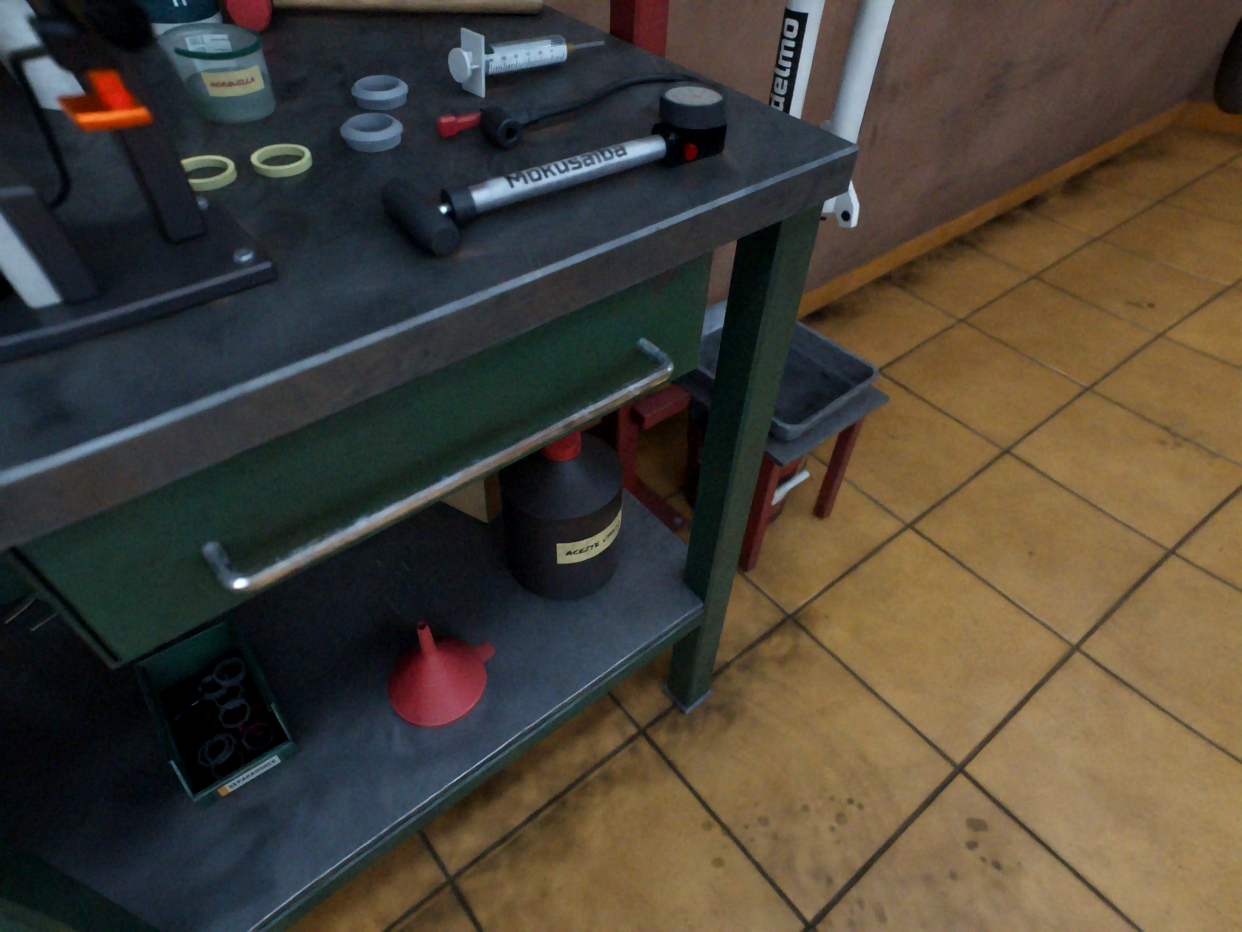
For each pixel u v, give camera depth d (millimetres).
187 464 391
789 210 595
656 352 573
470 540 1079
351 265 466
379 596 1011
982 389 1815
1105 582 1438
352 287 450
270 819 816
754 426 800
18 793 837
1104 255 2248
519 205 524
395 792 838
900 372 1850
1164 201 2473
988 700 1265
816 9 848
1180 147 2732
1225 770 1209
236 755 848
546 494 896
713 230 551
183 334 414
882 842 1107
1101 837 1128
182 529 422
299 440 437
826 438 1236
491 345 481
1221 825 1156
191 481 408
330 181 539
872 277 2109
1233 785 1196
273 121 603
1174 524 1543
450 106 634
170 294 420
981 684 1285
